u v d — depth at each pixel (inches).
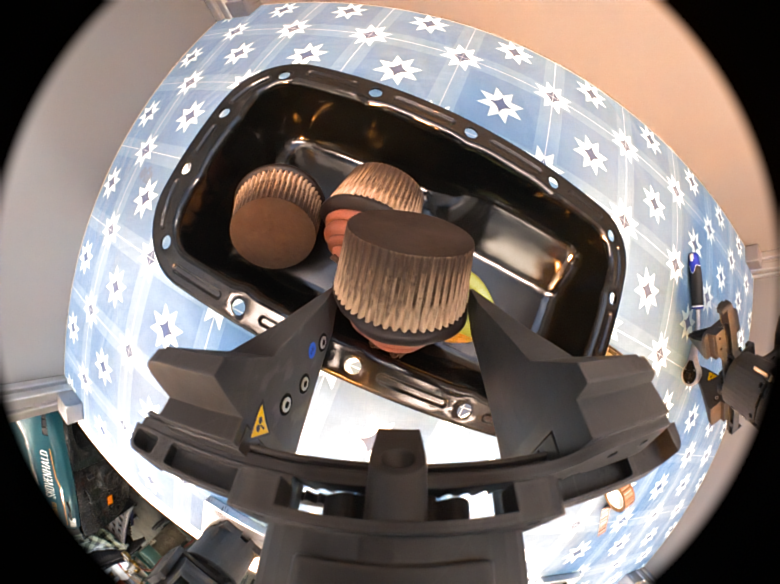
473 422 5.23
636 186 8.13
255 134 6.40
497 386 3.57
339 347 5.18
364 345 5.27
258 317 5.11
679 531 5.40
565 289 7.43
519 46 8.79
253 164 7.01
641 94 6.99
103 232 8.67
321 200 6.81
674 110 6.16
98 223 8.74
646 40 4.26
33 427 9.52
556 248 7.31
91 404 8.03
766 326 5.35
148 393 8.02
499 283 7.91
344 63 8.82
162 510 7.63
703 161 6.88
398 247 3.59
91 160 7.52
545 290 7.85
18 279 4.56
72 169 6.51
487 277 7.93
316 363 4.19
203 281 5.11
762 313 5.98
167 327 8.19
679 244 7.86
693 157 7.33
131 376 8.09
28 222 4.66
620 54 5.91
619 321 7.76
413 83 8.64
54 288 7.25
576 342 6.12
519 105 8.49
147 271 8.39
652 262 7.87
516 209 7.15
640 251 7.92
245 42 9.25
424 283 3.62
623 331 7.72
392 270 3.59
